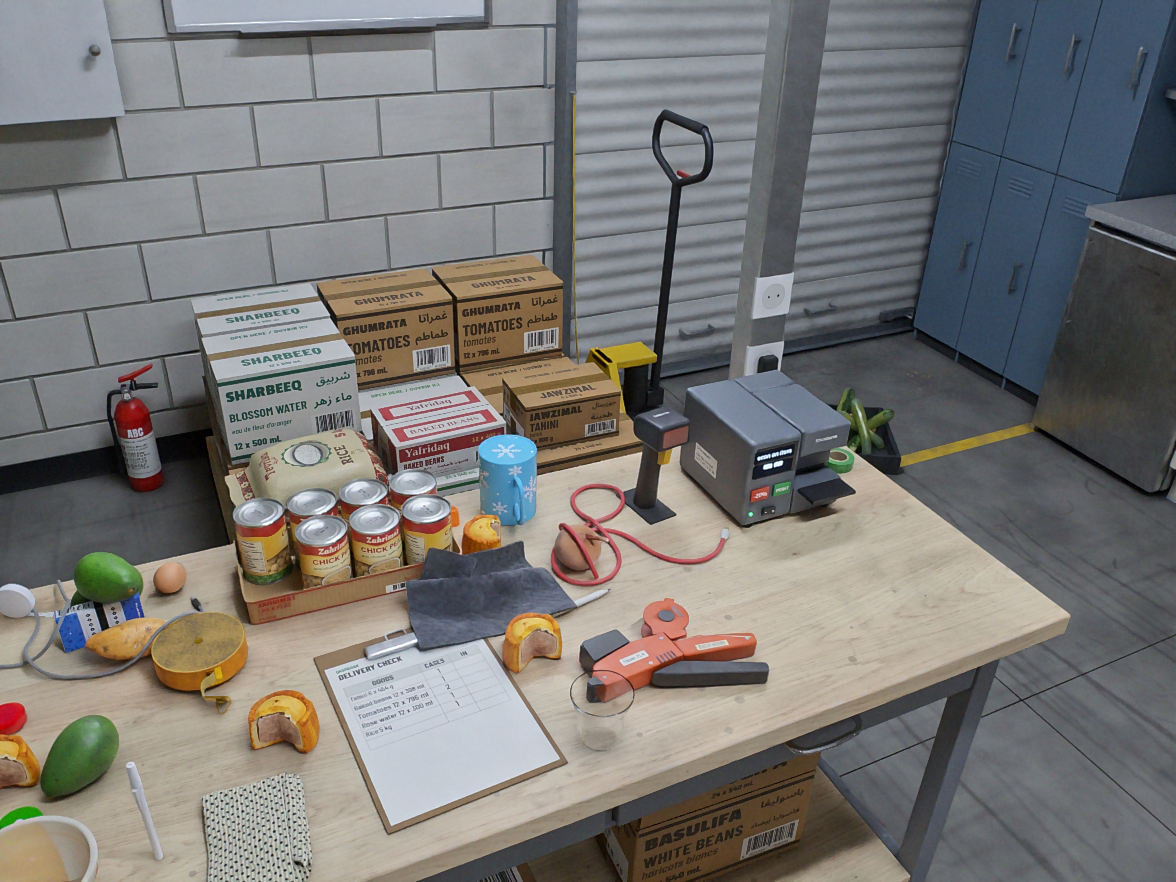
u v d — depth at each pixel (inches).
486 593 55.62
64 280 117.70
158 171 116.60
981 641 55.12
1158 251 124.64
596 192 141.38
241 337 109.15
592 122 136.33
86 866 39.48
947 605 57.81
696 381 161.24
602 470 69.73
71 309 119.65
